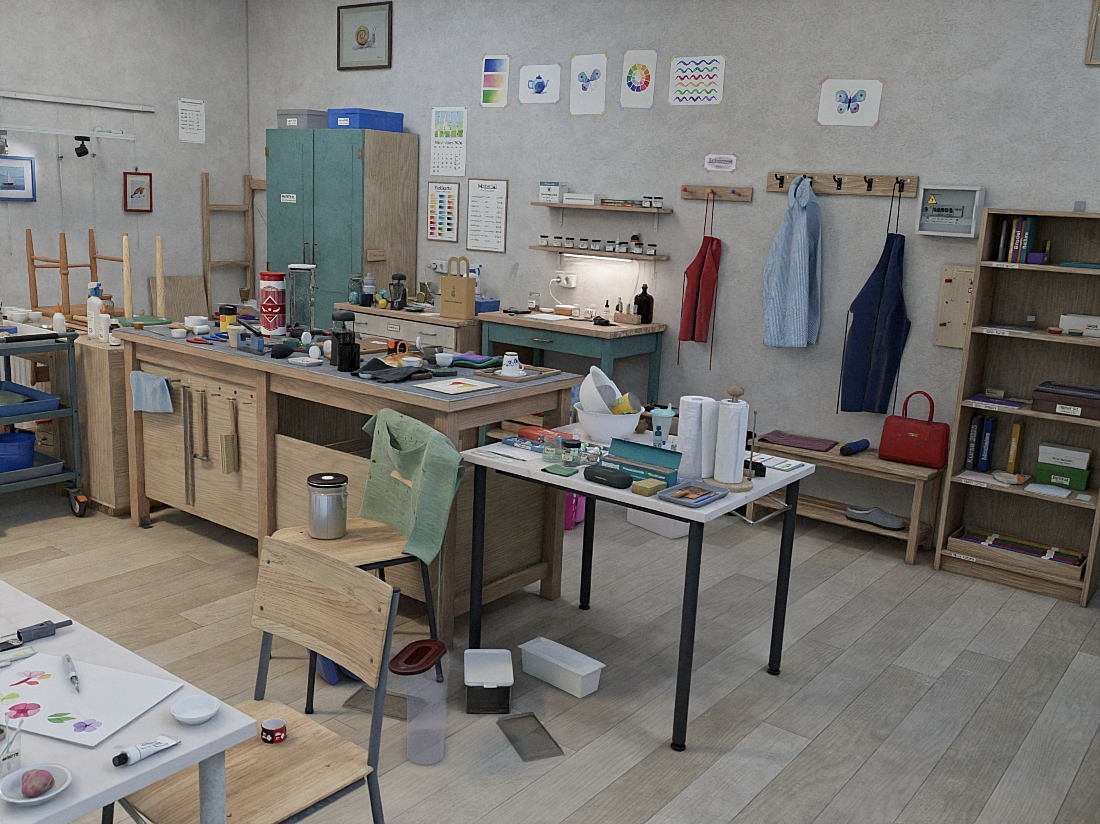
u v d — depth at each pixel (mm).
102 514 4742
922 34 4562
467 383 3554
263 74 7330
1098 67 4165
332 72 6895
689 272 5315
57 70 6345
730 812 2664
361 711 3083
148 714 1585
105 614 3671
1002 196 4455
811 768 2892
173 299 7178
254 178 7557
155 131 6933
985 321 4469
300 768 1963
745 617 3925
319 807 1889
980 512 4678
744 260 5245
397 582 3639
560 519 3940
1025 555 4323
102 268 6795
